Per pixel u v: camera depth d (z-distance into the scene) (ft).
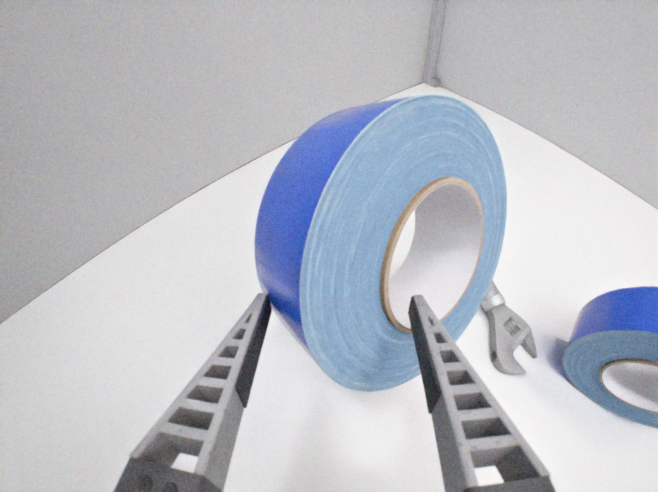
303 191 0.310
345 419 0.766
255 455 0.716
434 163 0.355
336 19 1.243
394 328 0.399
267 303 0.402
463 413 0.227
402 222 0.338
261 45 1.125
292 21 1.126
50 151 0.835
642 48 0.840
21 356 0.916
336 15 1.227
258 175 1.449
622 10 0.823
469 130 0.381
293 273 0.304
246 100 1.270
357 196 0.302
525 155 1.411
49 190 0.909
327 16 1.205
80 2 0.626
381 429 0.738
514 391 0.745
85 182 1.000
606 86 1.054
